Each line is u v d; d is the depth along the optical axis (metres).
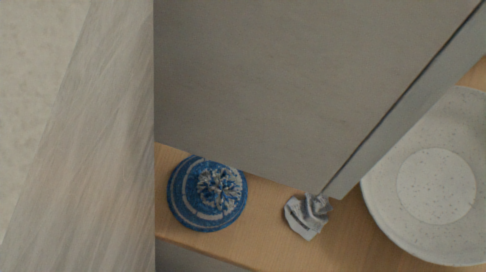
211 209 1.540
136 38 0.396
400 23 0.549
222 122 0.851
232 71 0.717
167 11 0.647
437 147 1.622
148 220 0.846
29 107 0.274
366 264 1.594
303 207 1.607
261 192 1.616
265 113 0.786
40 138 0.272
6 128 0.272
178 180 1.581
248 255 1.597
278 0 0.573
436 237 1.582
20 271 0.310
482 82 1.651
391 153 1.607
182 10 0.637
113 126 0.415
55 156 0.303
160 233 1.604
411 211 1.602
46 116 0.273
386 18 0.549
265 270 1.592
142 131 0.543
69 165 0.335
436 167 1.616
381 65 0.614
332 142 0.800
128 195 0.586
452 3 0.507
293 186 0.983
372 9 0.544
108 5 0.308
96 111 0.355
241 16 0.614
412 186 1.610
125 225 0.634
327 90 0.688
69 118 0.305
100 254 0.538
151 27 0.432
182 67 0.746
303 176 0.933
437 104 1.581
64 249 0.391
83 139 0.347
